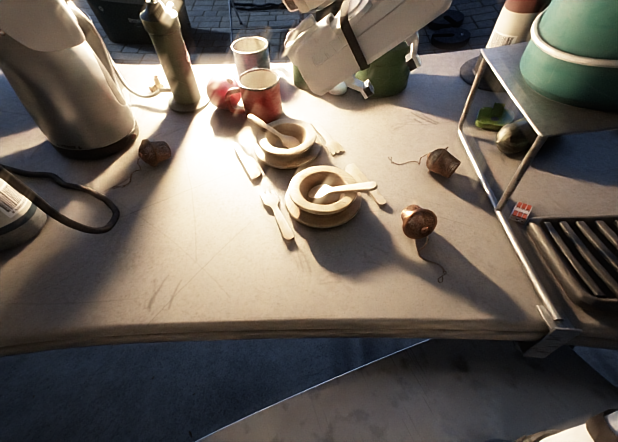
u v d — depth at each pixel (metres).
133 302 0.492
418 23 0.443
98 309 0.488
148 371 1.170
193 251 0.545
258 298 0.485
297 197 0.564
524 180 0.613
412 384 0.519
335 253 0.530
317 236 0.553
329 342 1.198
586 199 0.578
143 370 1.174
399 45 0.740
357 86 0.521
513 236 0.523
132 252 0.550
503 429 0.486
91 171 0.682
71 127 0.655
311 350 1.183
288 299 0.482
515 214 0.550
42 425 1.109
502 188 0.604
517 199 0.585
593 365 1.145
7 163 0.699
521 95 0.508
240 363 1.168
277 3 3.330
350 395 0.512
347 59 0.485
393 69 0.765
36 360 1.228
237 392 1.111
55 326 0.477
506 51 0.591
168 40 0.712
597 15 0.435
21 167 0.692
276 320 0.463
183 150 0.717
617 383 1.120
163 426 1.068
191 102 0.808
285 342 1.205
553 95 0.485
